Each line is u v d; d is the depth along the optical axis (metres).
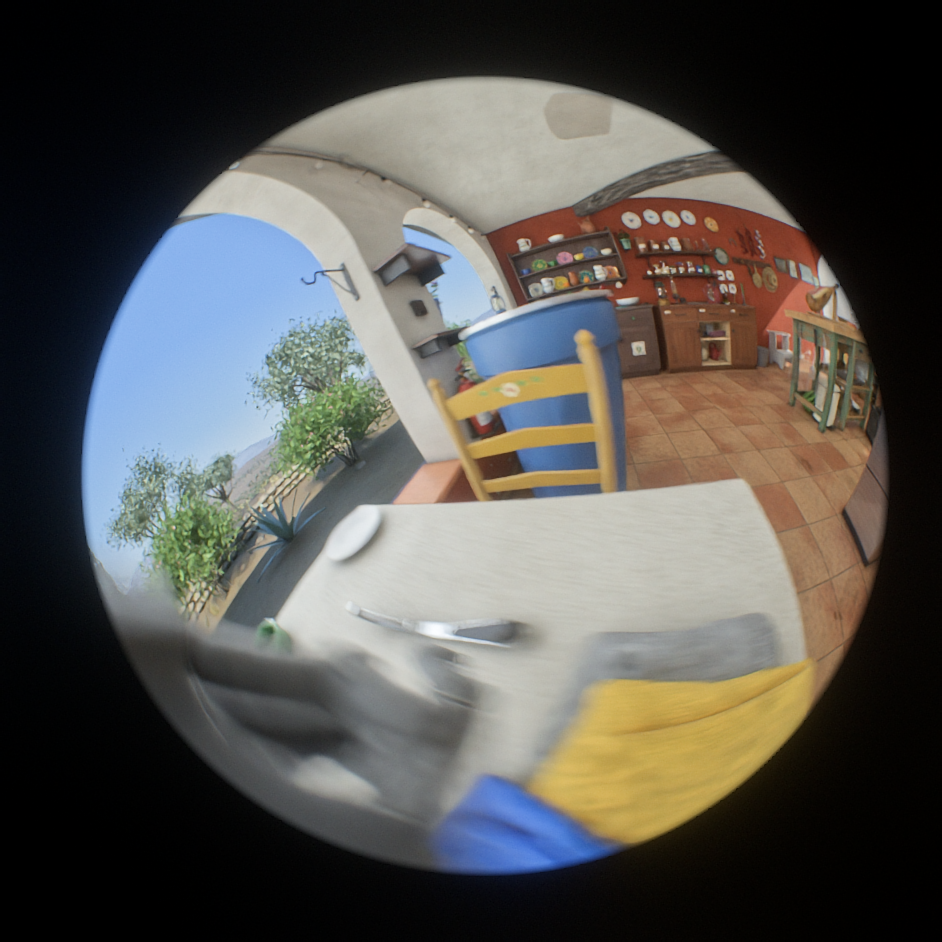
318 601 0.274
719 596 0.105
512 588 0.205
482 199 1.082
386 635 0.200
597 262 1.769
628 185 0.650
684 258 1.223
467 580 0.232
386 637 0.198
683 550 0.154
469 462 0.594
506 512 0.296
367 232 0.515
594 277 1.919
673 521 0.181
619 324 1.930
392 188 0.548
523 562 0.225
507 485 0.604
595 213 1.299
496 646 0.153
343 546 0.366
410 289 0.778
